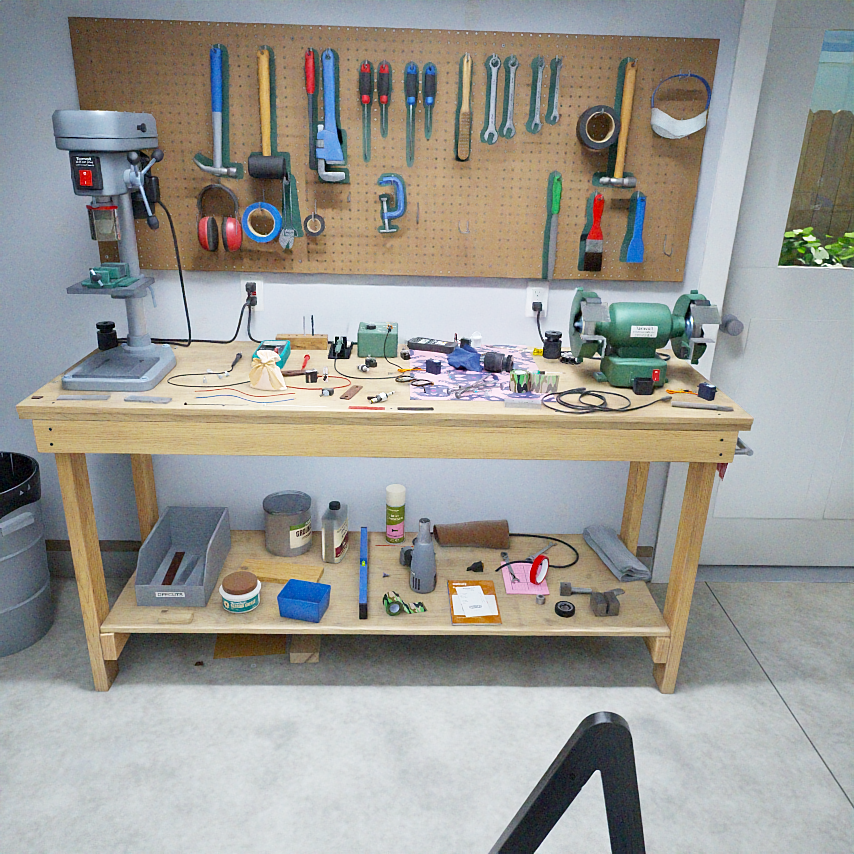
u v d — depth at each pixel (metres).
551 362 2.222
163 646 2.343
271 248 2.256
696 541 2.010
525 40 2.063
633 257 2.241
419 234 2.251
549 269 2.242
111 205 1.845
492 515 2.645
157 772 1.889
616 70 2.096
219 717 2.070
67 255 2.273
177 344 2.286
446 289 2.340
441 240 2.259
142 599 2.164
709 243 2.294
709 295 2.354
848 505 2.771
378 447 1.842
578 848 1.721
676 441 1.856
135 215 2.039
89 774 1.877
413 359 2.215
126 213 1.974
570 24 2.073
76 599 2.560
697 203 2.262
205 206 2.206
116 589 2.621
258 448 1.835
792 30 2.178
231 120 2.120
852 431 2.659
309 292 2.333
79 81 2.073
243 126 2.127
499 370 2.099
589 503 2.637
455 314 2.371
